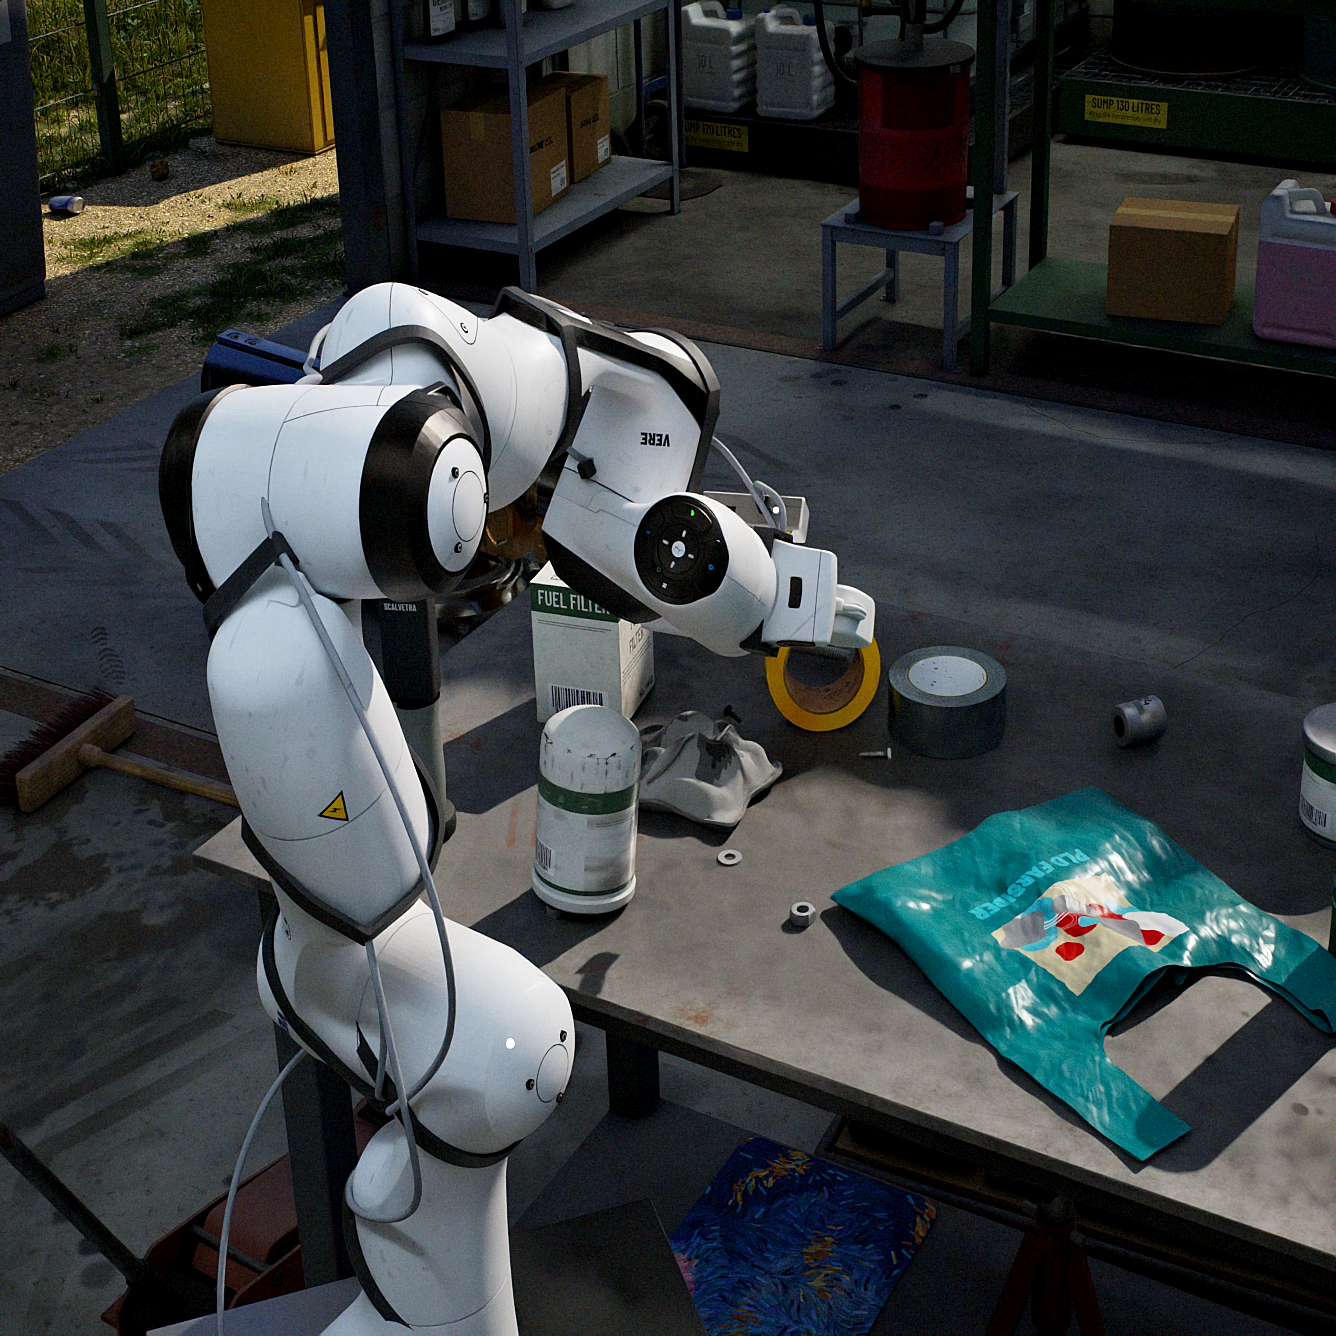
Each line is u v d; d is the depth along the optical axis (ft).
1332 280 16.251
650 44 24.166
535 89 20.956
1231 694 6.871
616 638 6.676
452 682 7.164
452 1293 4.794
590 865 5.829
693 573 5.044
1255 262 20.186
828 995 5.583
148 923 11.371
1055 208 21.947
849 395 17.609
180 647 14.163
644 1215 5.836
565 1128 9.794
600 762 5.741
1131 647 13.603
